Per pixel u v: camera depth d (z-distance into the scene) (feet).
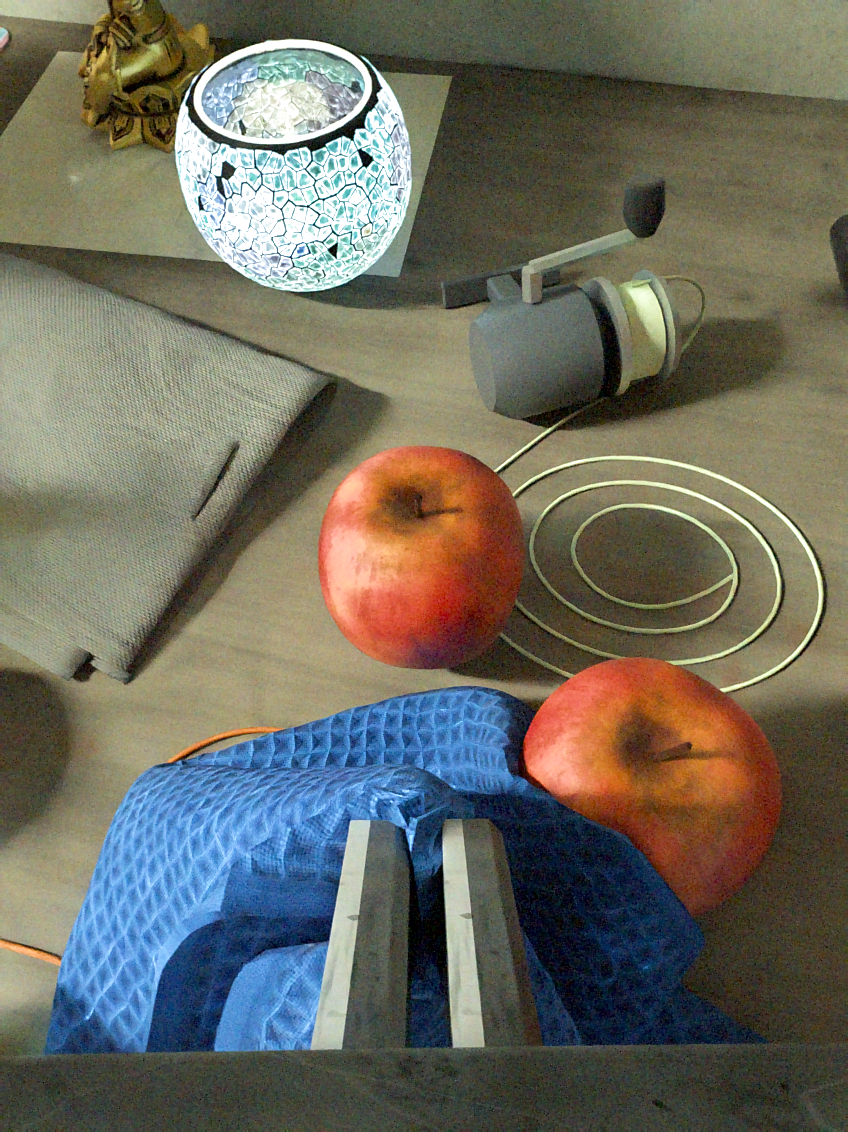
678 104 1.594
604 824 0.721
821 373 1.250
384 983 0.313
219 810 0.661
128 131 1.563
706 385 1.245
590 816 0.727
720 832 0.708
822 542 1.104
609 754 0.742
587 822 0.710
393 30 1.690
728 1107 0.216
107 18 1.538
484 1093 0.220
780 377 1.248
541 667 1.028
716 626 1.049
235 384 1.189
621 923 0.725
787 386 1.239
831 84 1.587
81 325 1.220
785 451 1.180
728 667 1.021
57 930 0.896
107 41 1.511
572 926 0.750
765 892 0.892
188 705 1.018
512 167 1.516
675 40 1.587
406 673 1.030
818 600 1.062
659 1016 0.808
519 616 1.064
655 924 0.723
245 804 0.631
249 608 1.082
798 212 1.430
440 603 0.849
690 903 0.727
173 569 1.081
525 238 1.420
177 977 0.491
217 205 1.177
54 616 1.061
